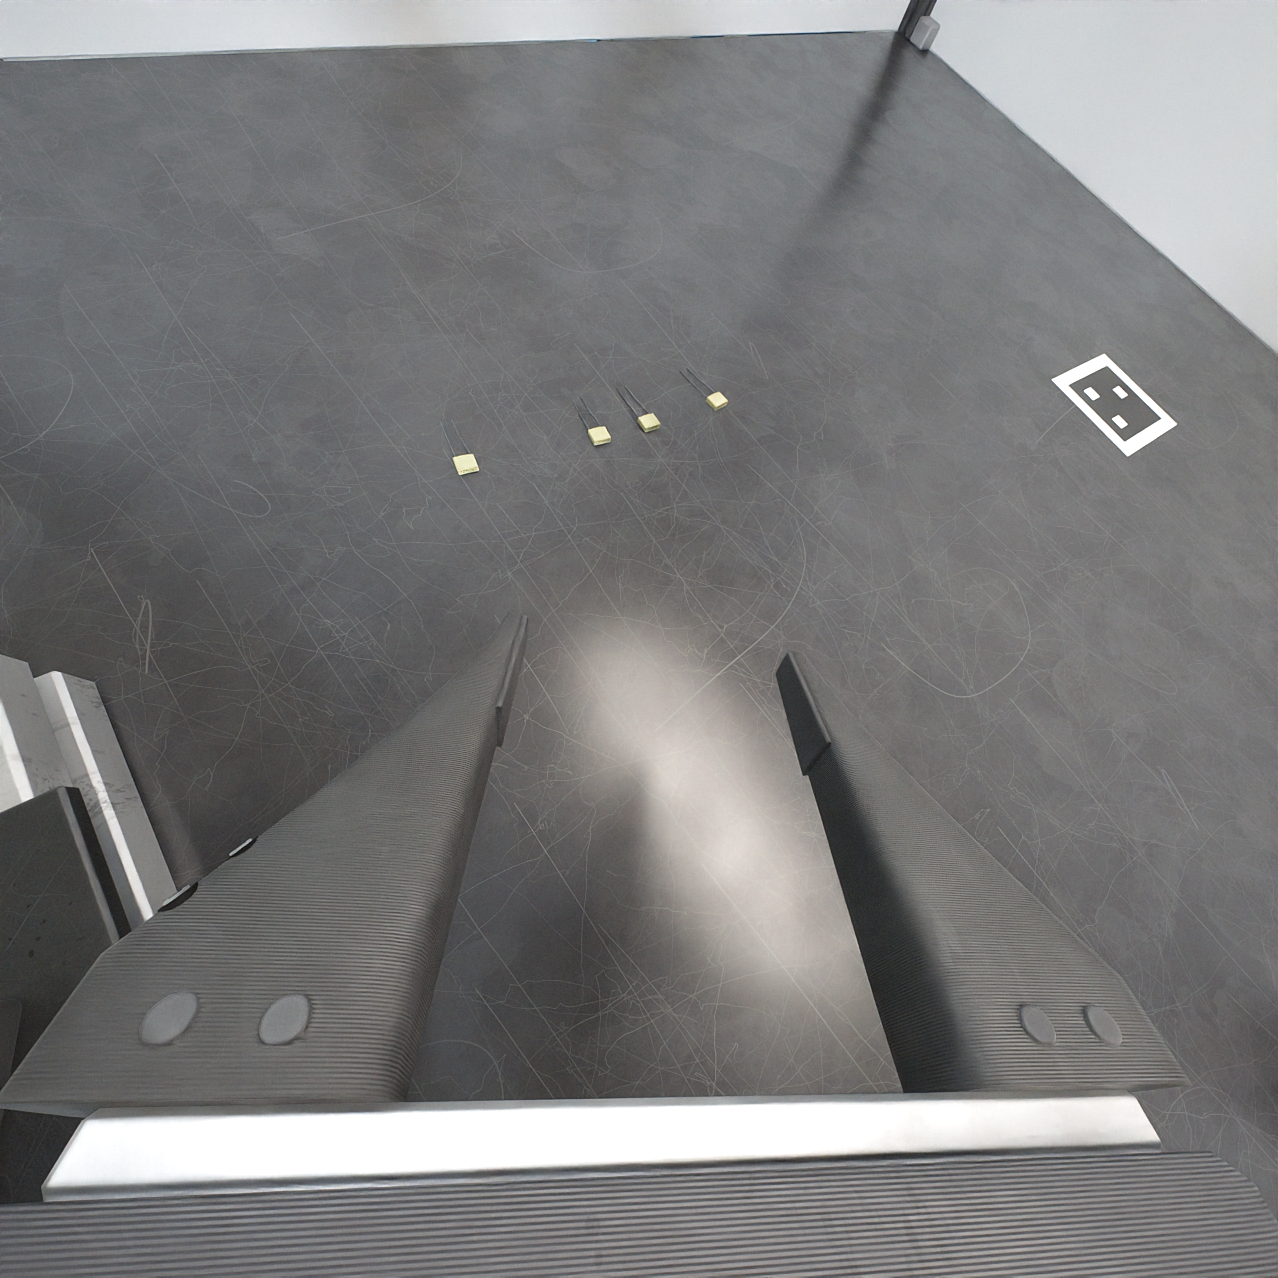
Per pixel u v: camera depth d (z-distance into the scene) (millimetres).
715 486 263
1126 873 230
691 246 332
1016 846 224
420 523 222
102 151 262
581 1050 166
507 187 316
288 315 248
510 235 301
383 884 60
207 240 255
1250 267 431
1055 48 463
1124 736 258
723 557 248
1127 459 343
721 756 212
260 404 228
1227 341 433
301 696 188
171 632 187
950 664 252
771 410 292
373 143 306
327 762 182
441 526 224
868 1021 187
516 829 186
